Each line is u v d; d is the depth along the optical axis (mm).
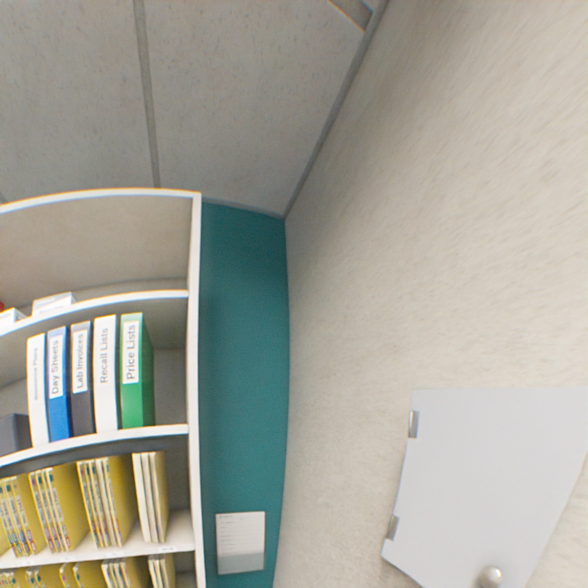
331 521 620
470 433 152
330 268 292
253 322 576
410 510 278
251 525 962
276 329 599
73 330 278
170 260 330
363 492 472
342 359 420
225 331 582
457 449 177
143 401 424
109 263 285
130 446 707
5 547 520
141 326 320
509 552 125
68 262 229
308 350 543
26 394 498
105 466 445
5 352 272
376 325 276
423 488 247
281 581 1048
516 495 111
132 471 705
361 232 158
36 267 199
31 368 289
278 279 479
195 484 495
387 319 243
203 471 824
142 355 369
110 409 394
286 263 437
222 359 635
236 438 789
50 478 424
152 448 730
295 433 753
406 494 282
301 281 422
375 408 375
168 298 290
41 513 459
